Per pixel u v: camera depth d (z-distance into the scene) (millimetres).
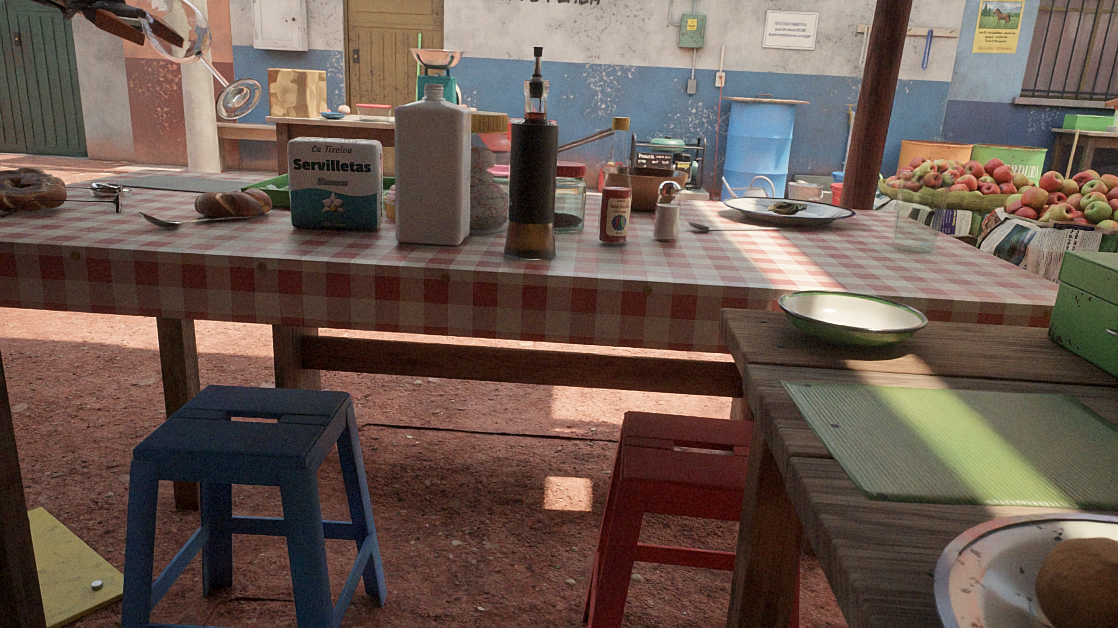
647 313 953
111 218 1133
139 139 7326
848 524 433
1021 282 1027
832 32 6735
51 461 1955
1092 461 524
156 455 1114
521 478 1979
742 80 6885
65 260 976
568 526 1784
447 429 2238
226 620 1426
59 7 1333
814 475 486
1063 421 588
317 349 2060
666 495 1095
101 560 1559
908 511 450
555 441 2202
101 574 1517
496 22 6857
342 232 1119
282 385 1972
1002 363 711
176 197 1331
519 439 2202
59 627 1390
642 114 7017
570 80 6963
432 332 976
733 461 1161
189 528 1700
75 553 1576
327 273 962
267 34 6835
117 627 1398
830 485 475
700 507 1095
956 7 6626
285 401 1288
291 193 1106
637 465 1134
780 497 794
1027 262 2656
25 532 1208
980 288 983
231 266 966
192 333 1685
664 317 953
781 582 822
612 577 1125
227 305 979
